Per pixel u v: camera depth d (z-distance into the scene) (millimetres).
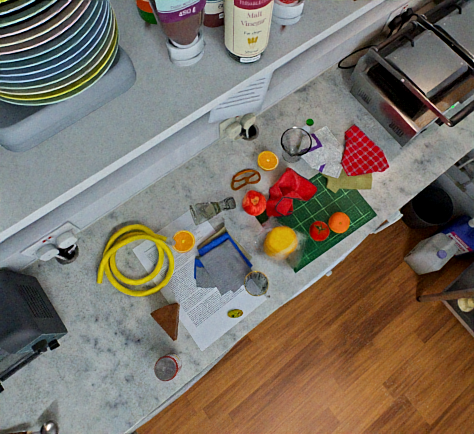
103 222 1183
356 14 579
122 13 547
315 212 1224
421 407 1882
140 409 1025
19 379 1034
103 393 1033
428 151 1317
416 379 1921
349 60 1423
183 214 1203
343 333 1975
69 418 1011
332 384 1895
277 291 1142
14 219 445
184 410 1828
